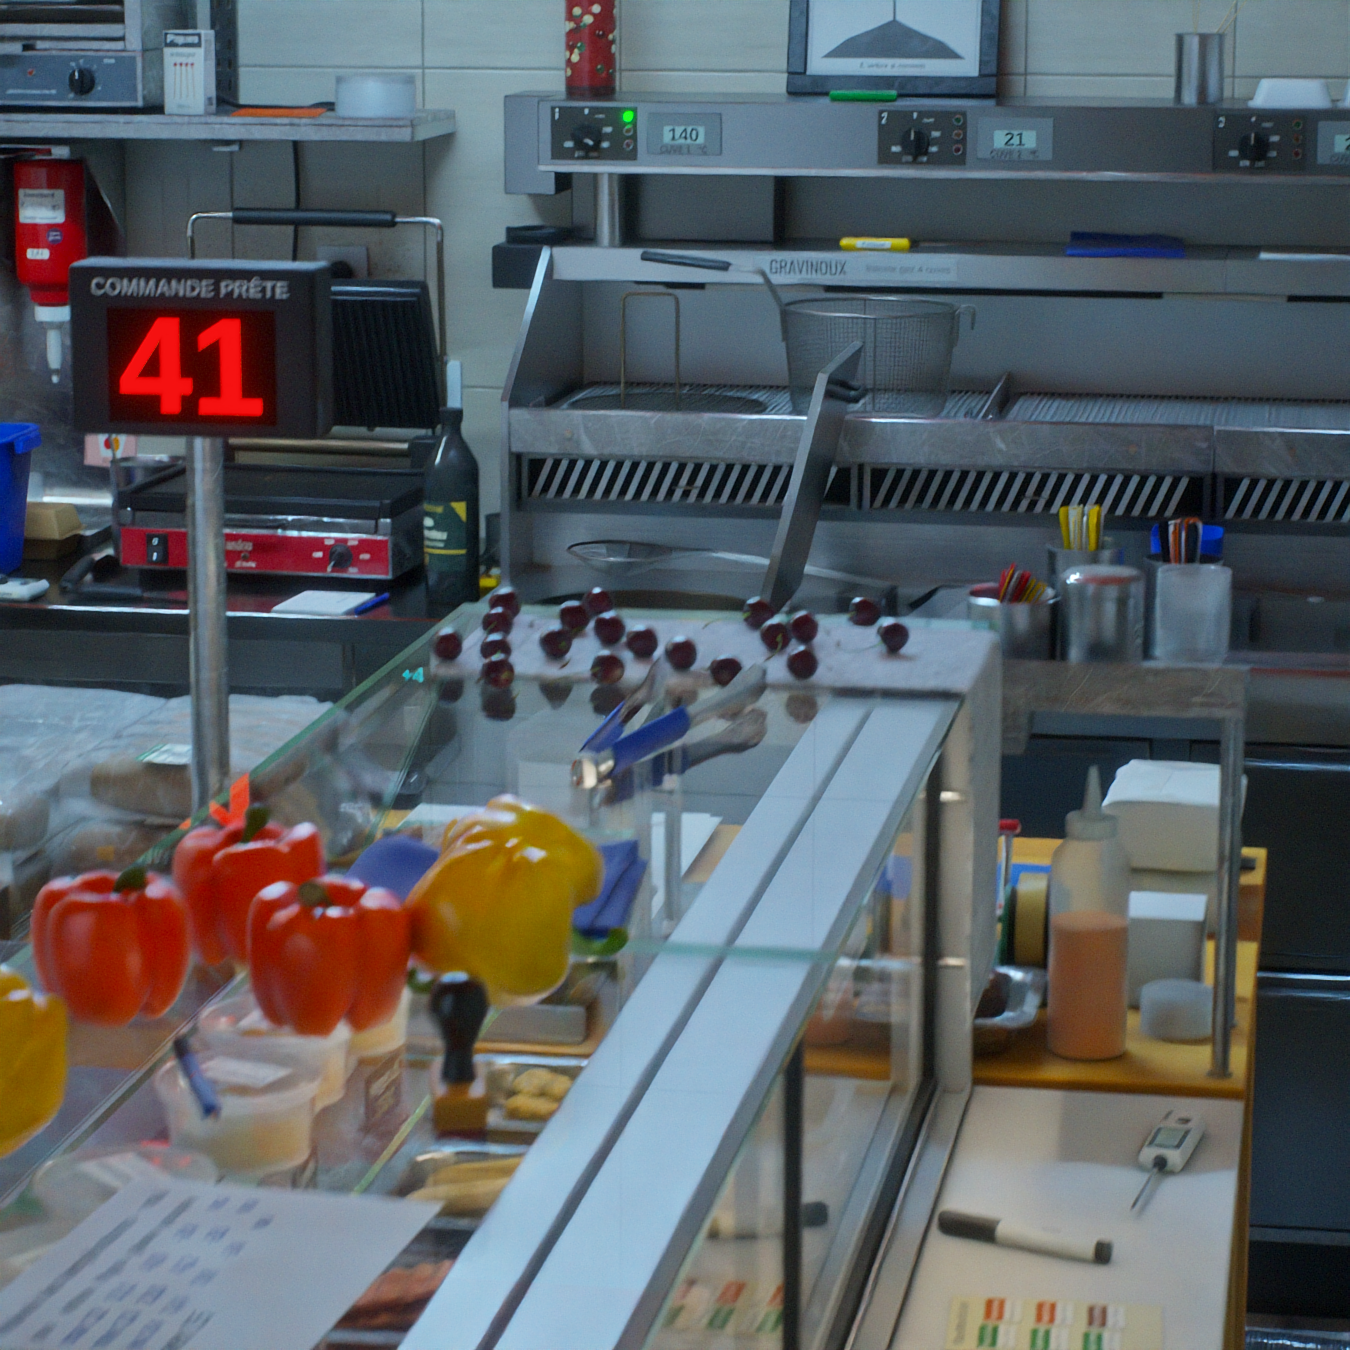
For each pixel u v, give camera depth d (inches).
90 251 236.54
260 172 233.92
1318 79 215.41
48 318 231.20
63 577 218.01
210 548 128.97
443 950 76.92
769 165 216.50
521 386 214.47
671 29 227.81
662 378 231.24
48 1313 61.45
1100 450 205.90
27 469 223.17
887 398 209.61
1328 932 192.05
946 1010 122.25
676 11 227.55
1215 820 142.07
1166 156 212.54
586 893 81.15
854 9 223.19
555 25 228.98
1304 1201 194.99
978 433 206.87
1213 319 224.78
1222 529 199.02
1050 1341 101.86
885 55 222.77
